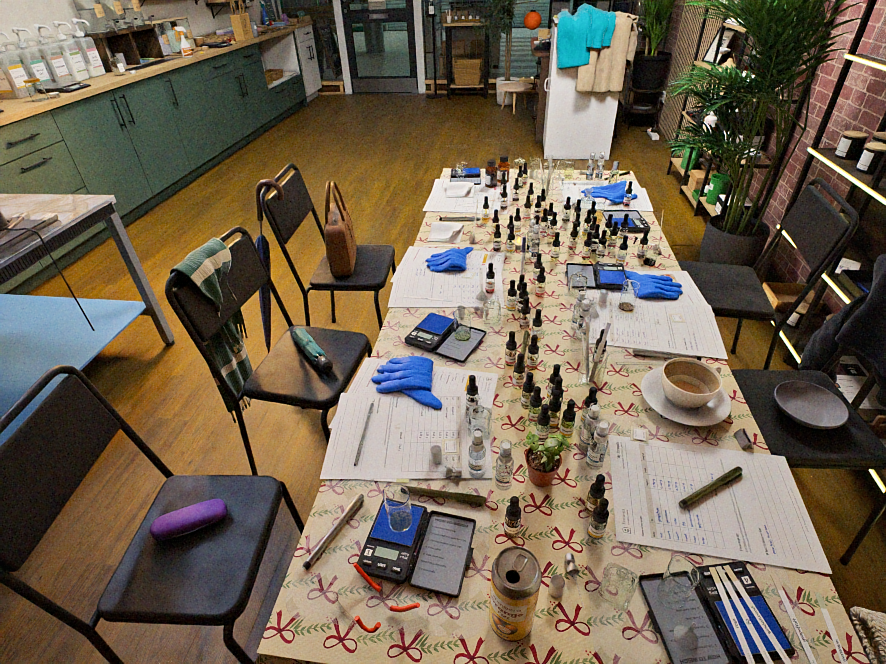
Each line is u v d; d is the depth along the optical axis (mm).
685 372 968
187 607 955
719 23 3555
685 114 3589
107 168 3259
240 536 1074
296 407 2012
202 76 4191
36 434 917
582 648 619
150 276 2926
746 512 759
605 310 1204
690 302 1219
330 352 1576
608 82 3876
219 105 4462
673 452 856
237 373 1628
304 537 755
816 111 2384
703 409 927
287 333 1666
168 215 3656
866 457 1178
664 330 1132
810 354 1502
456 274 1365
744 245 2478
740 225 2499
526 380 917
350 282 1918
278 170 4373
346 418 948
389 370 1039
